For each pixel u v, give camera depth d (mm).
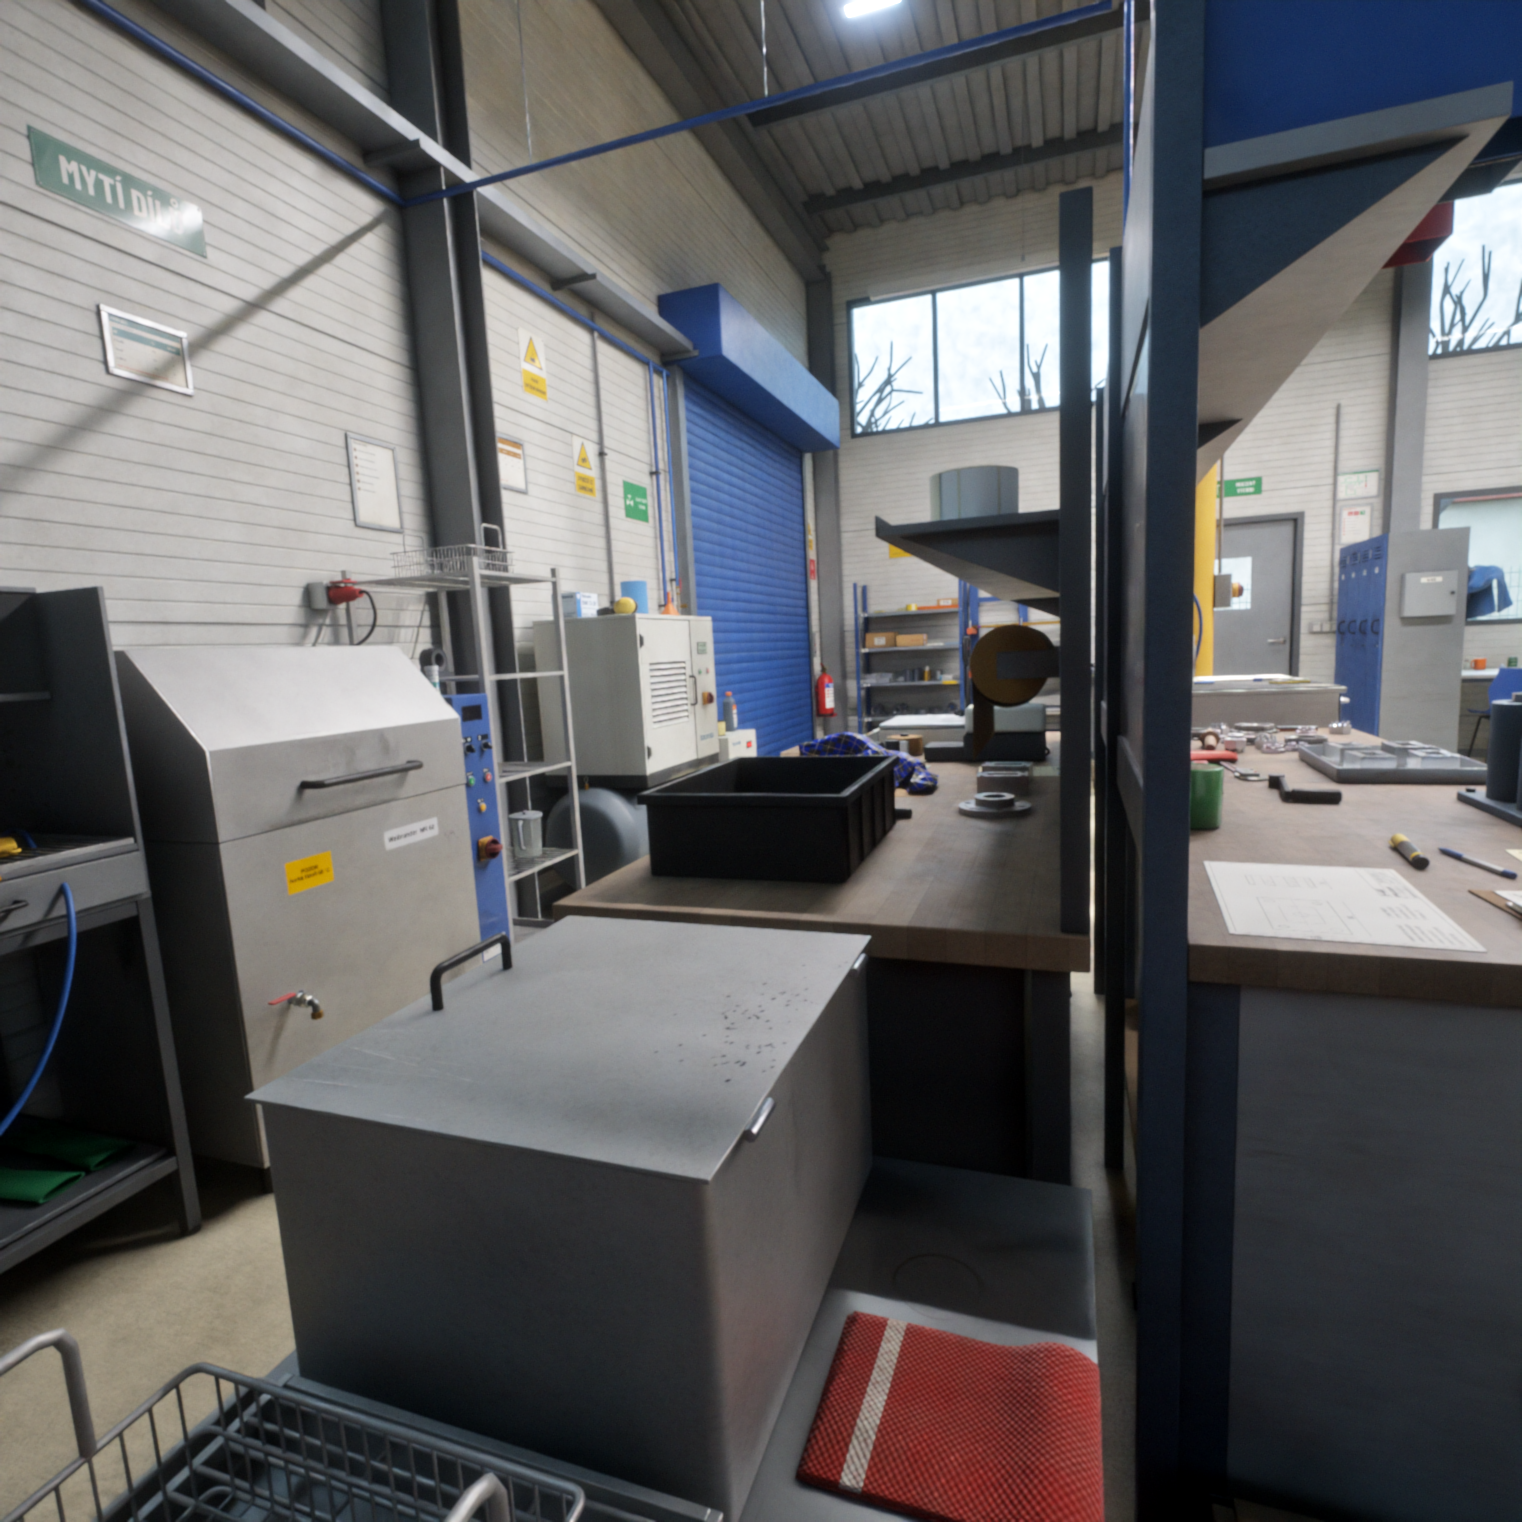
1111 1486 1194
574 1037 684
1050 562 908
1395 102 743
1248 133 781
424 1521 499
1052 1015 918
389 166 3214
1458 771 1568
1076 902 883
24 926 1542
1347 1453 883
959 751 2187
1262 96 774
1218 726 2477
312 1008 1944
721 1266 517
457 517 3378
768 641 7028
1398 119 696
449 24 3282
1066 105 6430
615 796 3835
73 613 1691
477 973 837
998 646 1293
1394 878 1016
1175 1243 890
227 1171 2065
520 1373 568
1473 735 6496
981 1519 538
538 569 4112
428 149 3099
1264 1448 911
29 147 2103
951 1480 563
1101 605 2620
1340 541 7262
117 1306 1636
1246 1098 866
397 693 2384
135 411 2341
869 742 1862
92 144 2241
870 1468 573
